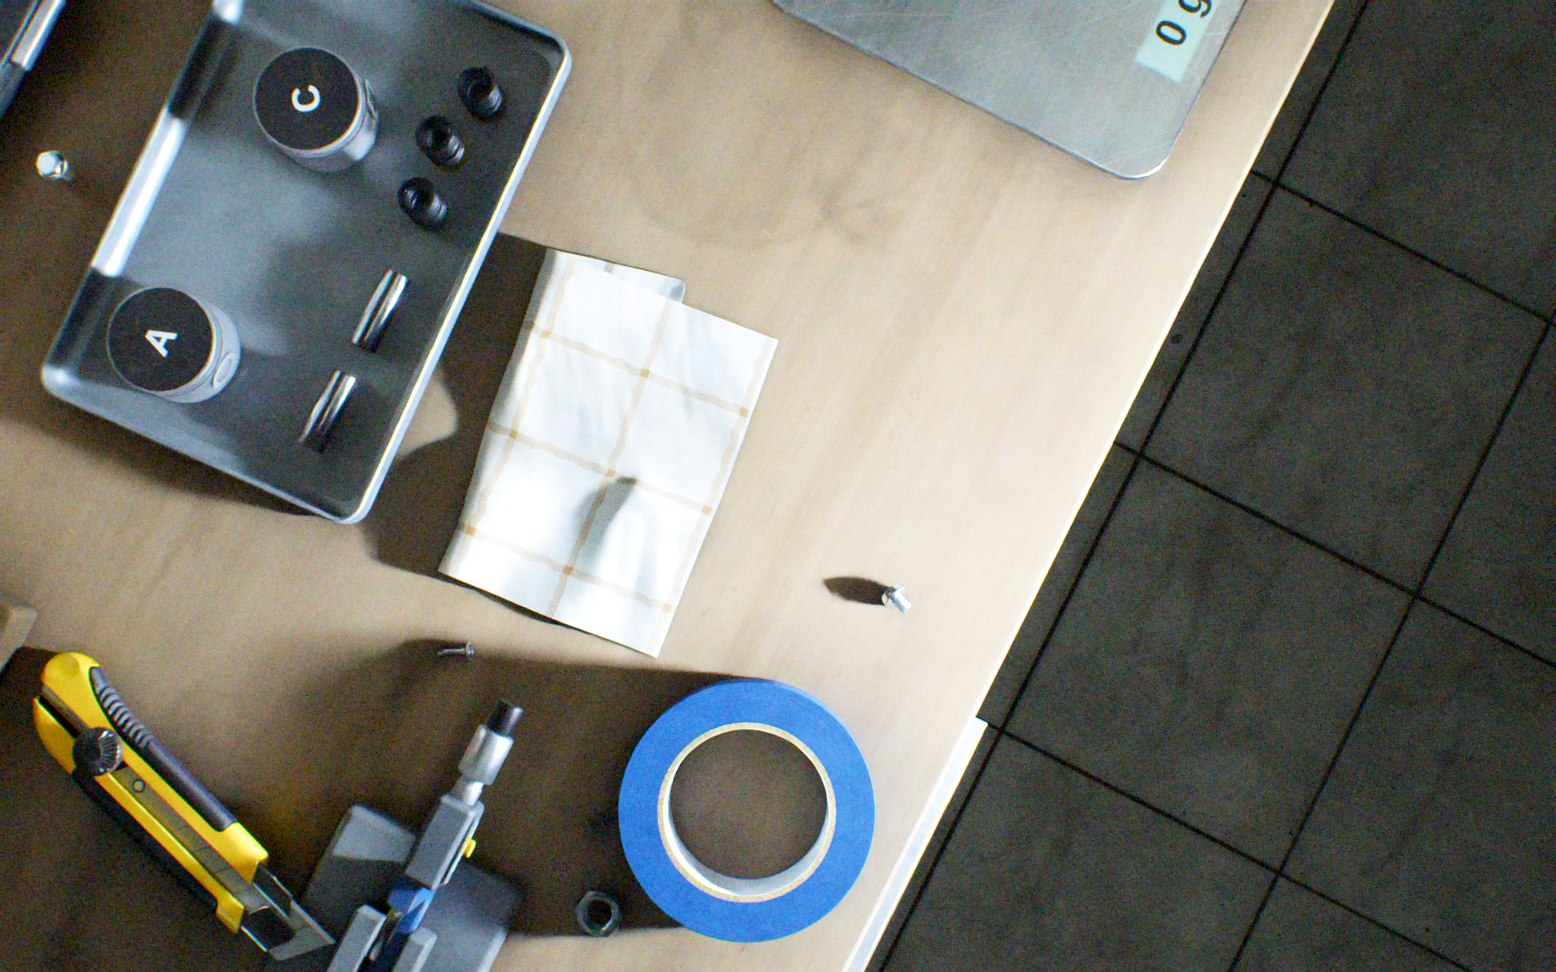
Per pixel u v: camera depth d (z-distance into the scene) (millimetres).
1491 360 1822
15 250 920
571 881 905
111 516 914
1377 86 1835
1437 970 1792
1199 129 923
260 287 916
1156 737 1804
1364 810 1800
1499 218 1829
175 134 918
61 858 905
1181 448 1818
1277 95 924
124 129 923
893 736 908
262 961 903
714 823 906
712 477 913
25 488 914
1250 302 1825
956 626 911
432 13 923
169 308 874
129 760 887
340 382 899
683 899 856
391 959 863
